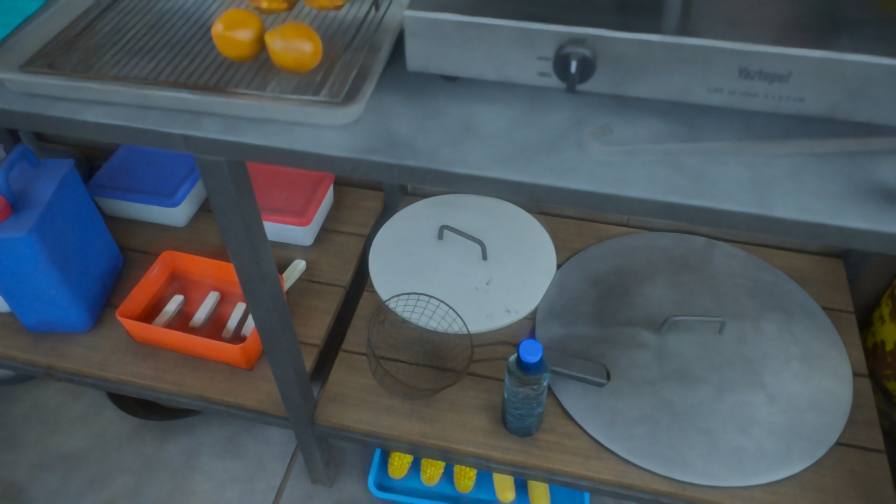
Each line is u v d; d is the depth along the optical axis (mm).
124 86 671
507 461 1037
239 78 728
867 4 677
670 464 1004
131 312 1164
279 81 723
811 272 1274
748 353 1119
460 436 1053
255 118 683
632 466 1015
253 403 1098
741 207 584
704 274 1242
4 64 720
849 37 611
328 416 1080
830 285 1252
